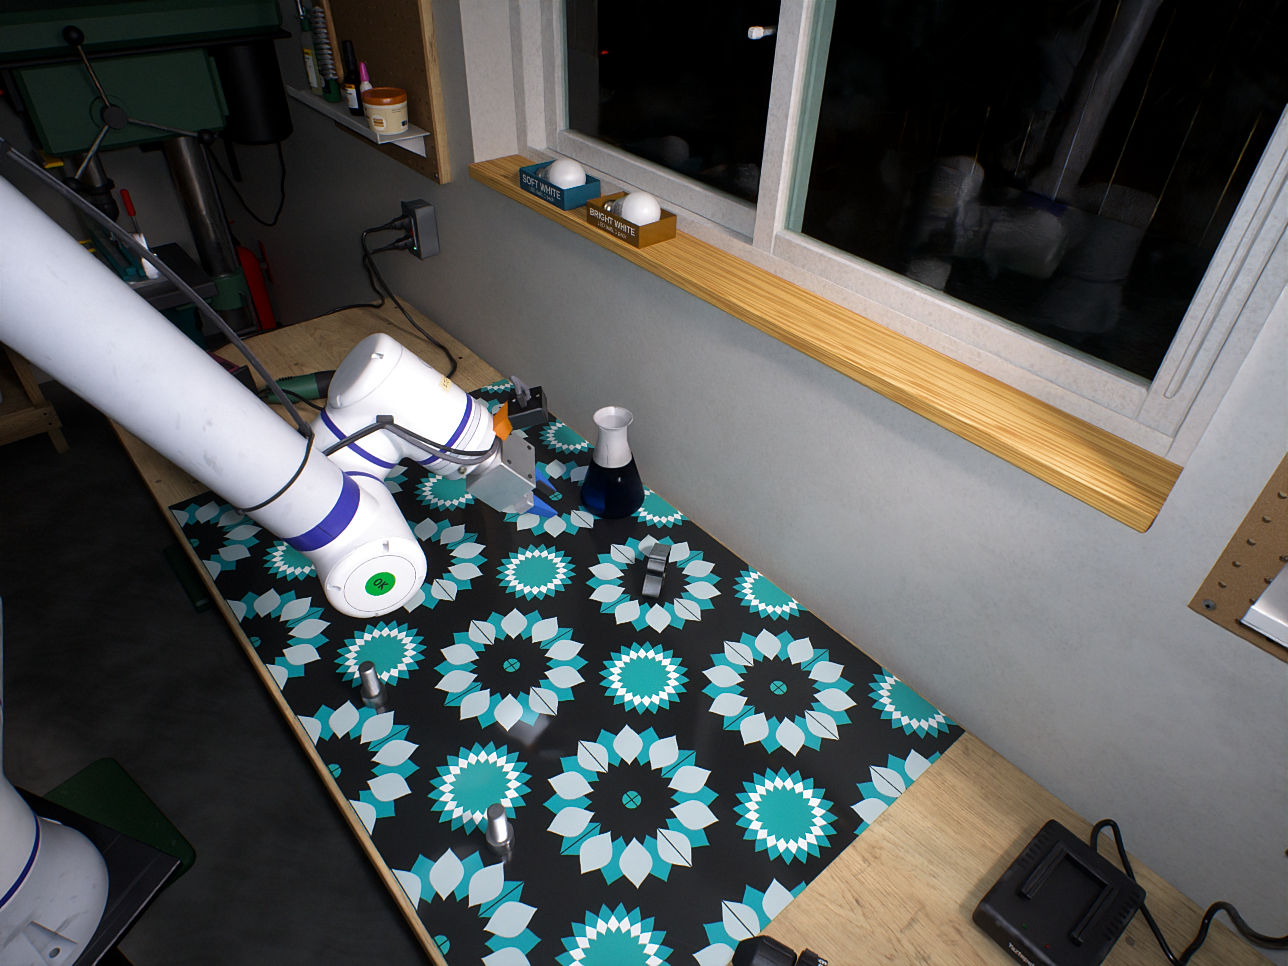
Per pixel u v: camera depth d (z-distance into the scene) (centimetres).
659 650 112.0
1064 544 84.9
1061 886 84.3
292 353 169.6
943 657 104.6
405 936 166.9
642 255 117.0
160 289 185.6
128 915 82.6
